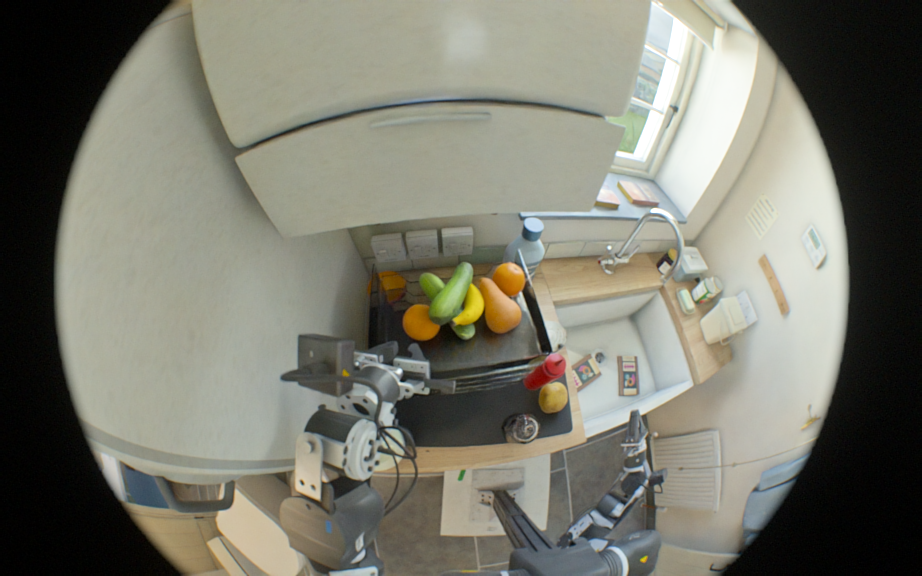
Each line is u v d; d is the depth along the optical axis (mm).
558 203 261
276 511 598
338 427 159
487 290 476
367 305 740
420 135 183
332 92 135
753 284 450
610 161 208
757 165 308
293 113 140
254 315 242
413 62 128
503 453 504
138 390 55
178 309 122
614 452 1107
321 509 107
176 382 103
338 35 96
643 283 767
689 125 499
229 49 66
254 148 170
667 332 731
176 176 108
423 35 109
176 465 62
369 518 140
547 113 168
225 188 185
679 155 617
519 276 481
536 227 546
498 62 131
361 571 91
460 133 185
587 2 72
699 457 547
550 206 264
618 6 65
